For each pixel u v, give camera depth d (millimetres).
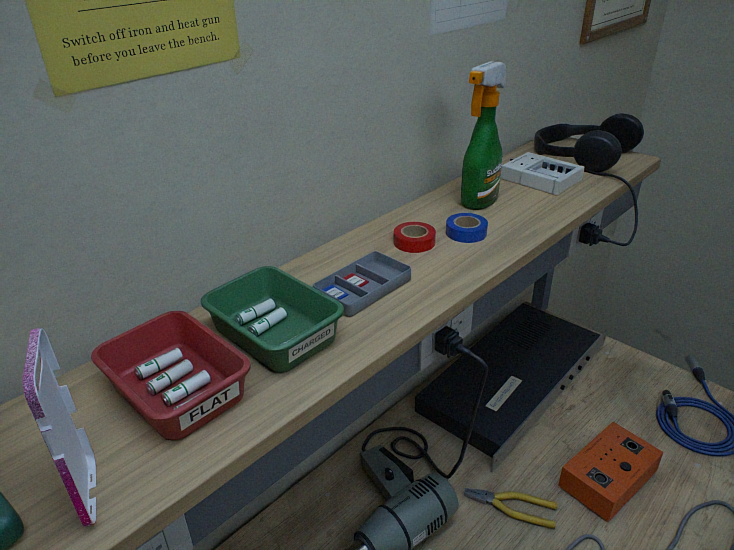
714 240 1696
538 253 872
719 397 1212
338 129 847
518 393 1177
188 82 655
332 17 767
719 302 1757
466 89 1038
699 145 1624
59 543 474
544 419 1172
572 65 1289
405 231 880
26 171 568
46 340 467
